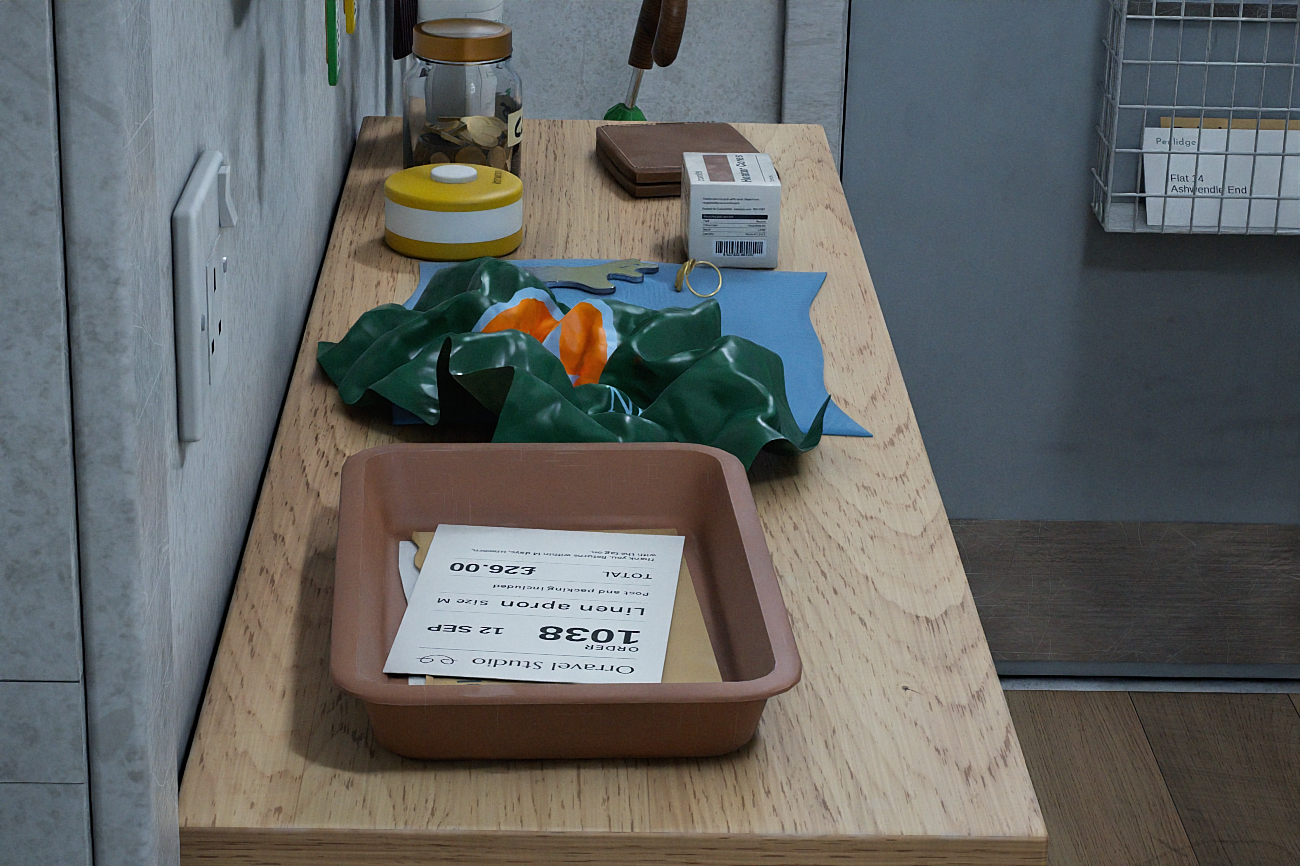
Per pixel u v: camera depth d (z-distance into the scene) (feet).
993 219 10.026
